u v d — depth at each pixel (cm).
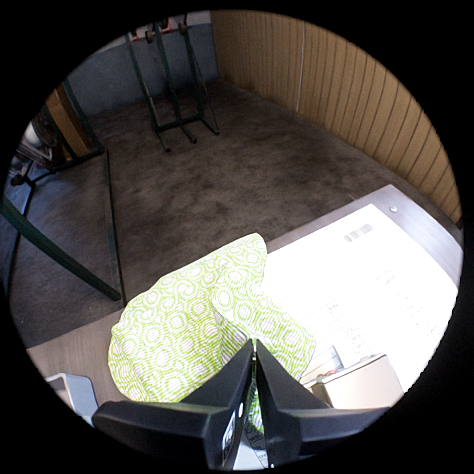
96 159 200.7
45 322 98.6
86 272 77.6
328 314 14.9
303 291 16.2
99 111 292.6
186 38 155.1
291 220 123.3
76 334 15.7
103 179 174.7
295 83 189.5
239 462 9.9
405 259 16.6
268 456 6.3
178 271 18.4
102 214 145.9
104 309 101.0
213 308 13.1
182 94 296.3
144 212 141.6
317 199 131.6
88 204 155.6
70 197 165.4
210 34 275.5
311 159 158.6
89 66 237.4
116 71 262.5
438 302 13.9
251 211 131.3
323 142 172.5
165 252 118.9
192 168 167.4
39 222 151.2
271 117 211.5
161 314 15.0
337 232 19.2
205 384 6.8
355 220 19.8
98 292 107.4
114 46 232.7
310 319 14.8
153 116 195.3
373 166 147.2
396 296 14.9
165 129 221.3
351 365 11.0
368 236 18.5
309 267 17.3
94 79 255.7
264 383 7.5
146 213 140.8
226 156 172.8
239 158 168.9
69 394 10.4
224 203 138.4
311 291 16.1
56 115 168.5
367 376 9.8
